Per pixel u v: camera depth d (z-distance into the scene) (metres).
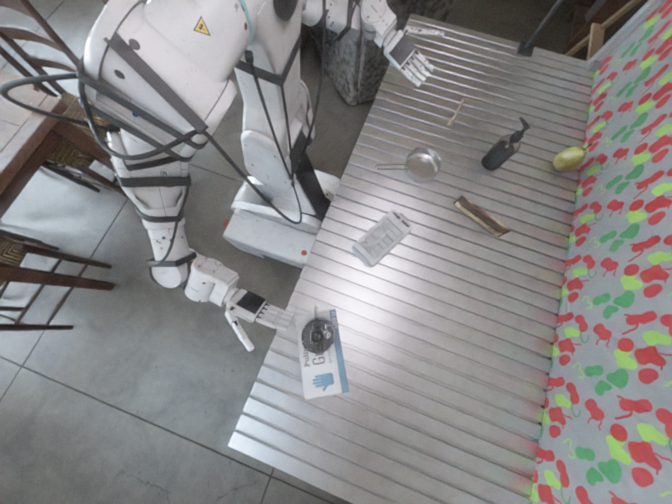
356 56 1.487
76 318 1.477
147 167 0.493
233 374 1.402
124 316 1.480
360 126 1.831
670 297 0.517
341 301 0.770
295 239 1.210
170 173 0.534
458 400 0.701
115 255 1.576
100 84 0.287
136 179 0.498
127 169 0.474
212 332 1.459
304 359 0.666
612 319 0.609
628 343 0.559
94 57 0.263
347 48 1.486
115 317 1.479
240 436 0.677
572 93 0.977
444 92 0.977
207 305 1.498
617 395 0.544
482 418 0.700
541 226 0.835
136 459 1.297
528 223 0.843
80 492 1.260
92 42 0.254
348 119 1.846
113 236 1.608
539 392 0.706
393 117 0.946
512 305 0.768
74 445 1.312
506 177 0.882
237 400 1.368
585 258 0.741
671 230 0.558
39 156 1.008
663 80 0.705
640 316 0.556
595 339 0.631
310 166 0.895
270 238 1.210
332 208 0.849
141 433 1.327
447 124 0.938
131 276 1.542
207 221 1.636
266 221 1.233
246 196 1.270
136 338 1.449
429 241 0.833
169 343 1.443
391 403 0.698
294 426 0.683
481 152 0.908
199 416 1.348
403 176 0.881
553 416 0.663
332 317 0.694
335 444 0.673
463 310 0.776
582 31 1.816
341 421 0.686
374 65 1.584
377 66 1.600
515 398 0.702
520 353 0.733
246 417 0.688
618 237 0.668
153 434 1.326
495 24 2.097
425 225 0.837
